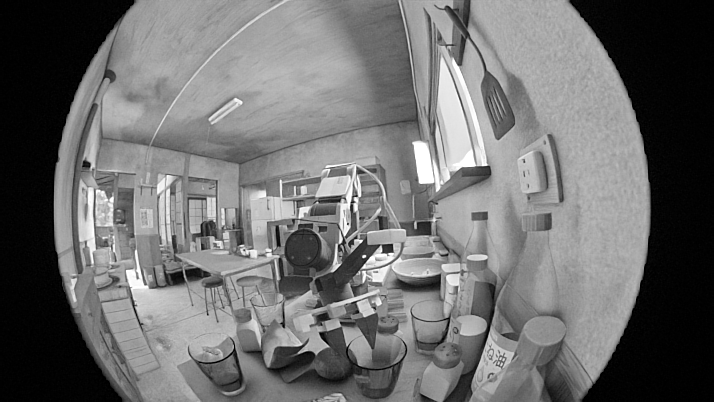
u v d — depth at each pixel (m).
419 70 1.165
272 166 3.740
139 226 1.696
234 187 4.021
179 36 0.514
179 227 2.812
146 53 0.398
